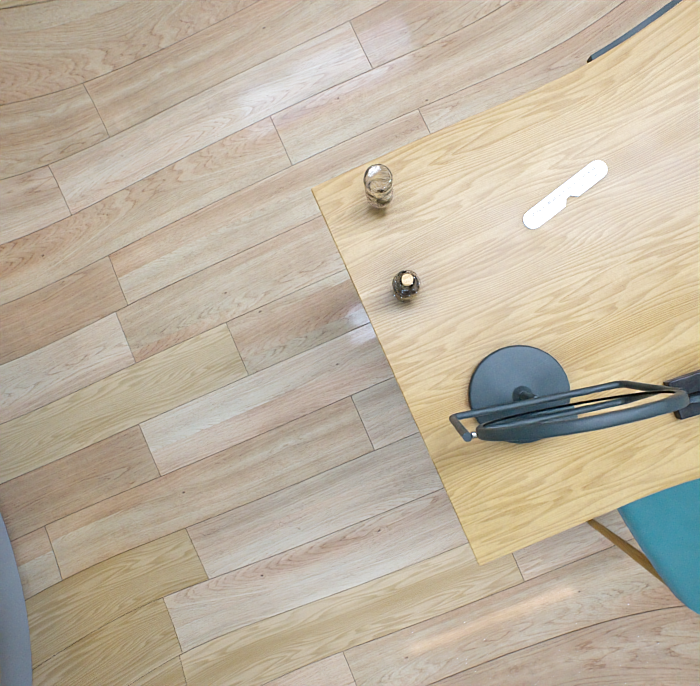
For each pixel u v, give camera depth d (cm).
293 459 140.9
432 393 63.6
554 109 62.7
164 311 144.8
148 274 145.5
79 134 148.1
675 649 131.7
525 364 61.1
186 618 143.0
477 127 63.6
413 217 64.1
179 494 143.7
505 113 63.3
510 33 137.4
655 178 61.5
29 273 148.9
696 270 60.9
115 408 145.8
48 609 146.4
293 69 142.6
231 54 144.4
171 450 144.1
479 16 138.1
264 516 141.4
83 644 145.4
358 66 141.0
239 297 143.0
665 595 131.8
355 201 64.8
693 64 61.5
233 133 144.0
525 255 62.8
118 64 147.3
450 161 63.8
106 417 146.0
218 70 144.6
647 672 132.2
